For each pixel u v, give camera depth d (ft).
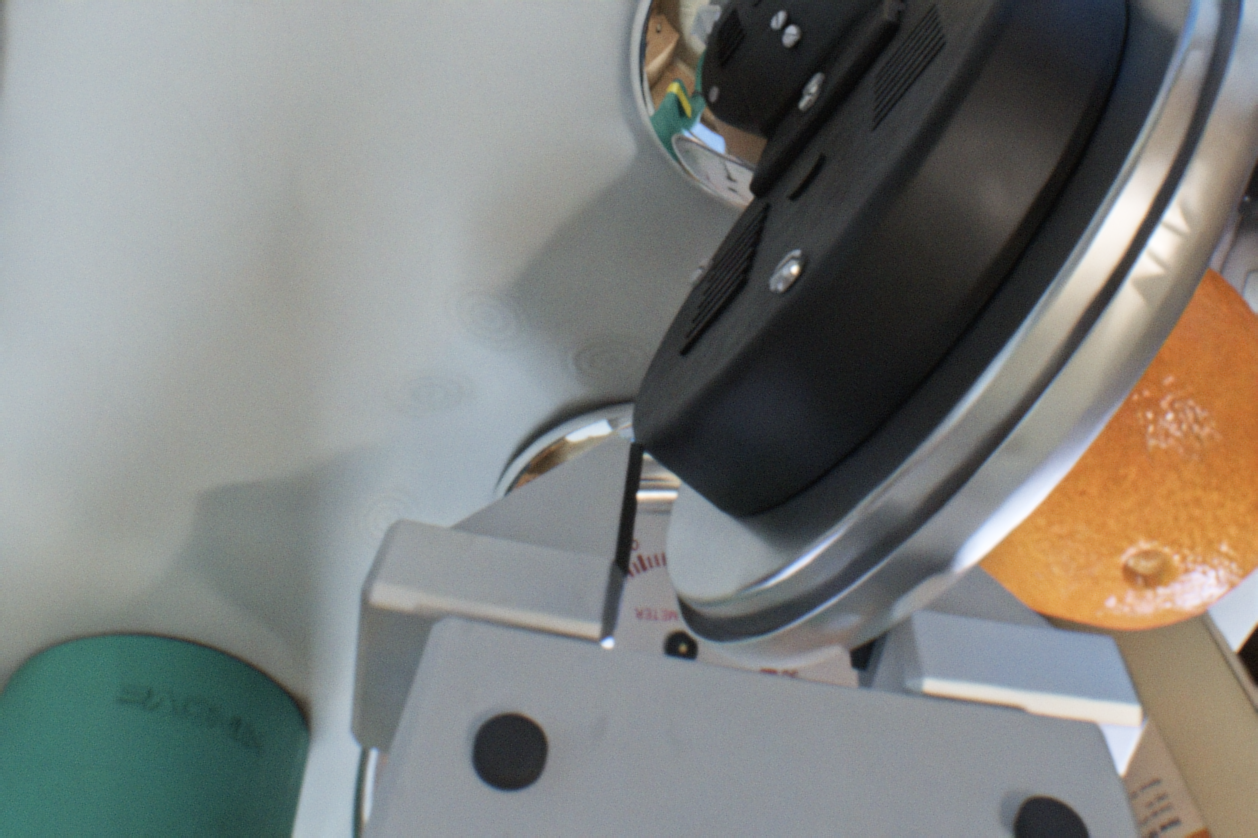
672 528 0.533
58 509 0.849
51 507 0.848
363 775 0.629
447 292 0.803
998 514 0.325
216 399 0.821
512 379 0.839
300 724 0.956
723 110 0.717
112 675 0.867
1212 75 0.367
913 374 0.374
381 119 0.744
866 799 0.266
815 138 0.609
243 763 0.860
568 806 0.252
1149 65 0.385
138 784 0.789
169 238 0.763
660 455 0.453
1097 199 0.347
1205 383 0.611
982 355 0.344
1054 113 0.390
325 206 0.765
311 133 0.742
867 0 0.695
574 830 0.246
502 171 0.768
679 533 0.515
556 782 0.258
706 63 0.705
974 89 0.387
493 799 0.250
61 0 0.689
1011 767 0.281
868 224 0.375
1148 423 0.602
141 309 0.783
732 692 0.294
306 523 0.877
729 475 0.424
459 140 0.756
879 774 0.274
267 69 0.721
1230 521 0.594
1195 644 0.917
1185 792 0.795
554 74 0.744
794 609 0.375
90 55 0.705
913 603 0.342
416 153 0.756
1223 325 0.644
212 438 0.835
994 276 0.372
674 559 0.492
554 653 0.297
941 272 0.372
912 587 0.338
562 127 0.760
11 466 0.828
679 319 0.598
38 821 0.745
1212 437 0.599
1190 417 0.601
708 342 0.467
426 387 0.834
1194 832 0.768
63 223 0.750
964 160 0.378
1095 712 0.329
